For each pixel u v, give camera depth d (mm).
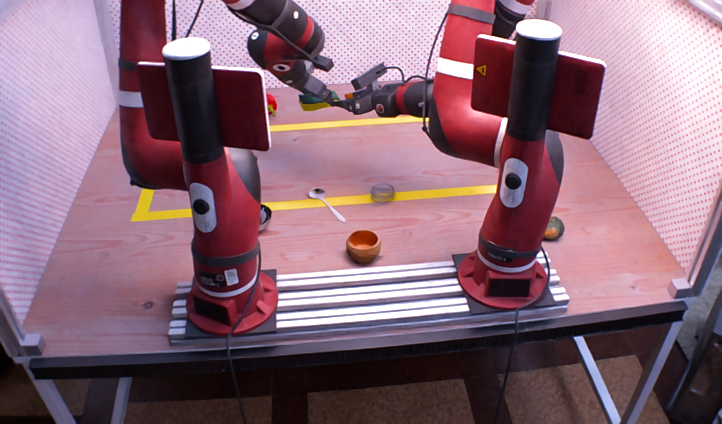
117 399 1966
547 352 2382
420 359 2377
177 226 1698
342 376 2318
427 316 1369
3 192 1350
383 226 1684
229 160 1222
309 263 1569
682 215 1498
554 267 1536
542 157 1221
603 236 1629
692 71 1396
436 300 1435
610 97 1848
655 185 1624
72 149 1818
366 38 2293
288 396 2245
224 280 1271
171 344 1353
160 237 1660
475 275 1413
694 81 1393
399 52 2339
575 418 2125
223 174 1173
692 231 1456
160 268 1559
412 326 1383
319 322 1352
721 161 1315
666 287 1462
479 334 1370
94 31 2061
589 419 2117
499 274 1350
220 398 2238
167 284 1511
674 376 2244
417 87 1517
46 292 1485
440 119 1339
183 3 2138
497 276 1347
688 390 1975
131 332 1381
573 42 2077
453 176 1871
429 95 1496
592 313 1408
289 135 2085
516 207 1259
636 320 1408
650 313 1398
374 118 2168
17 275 1389
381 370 2338
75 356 1324
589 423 2103
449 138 1336
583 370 2300
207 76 1056
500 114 1242
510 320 1397
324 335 1371
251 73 1064
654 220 1642
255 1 1212
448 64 1314
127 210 1761
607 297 1444
